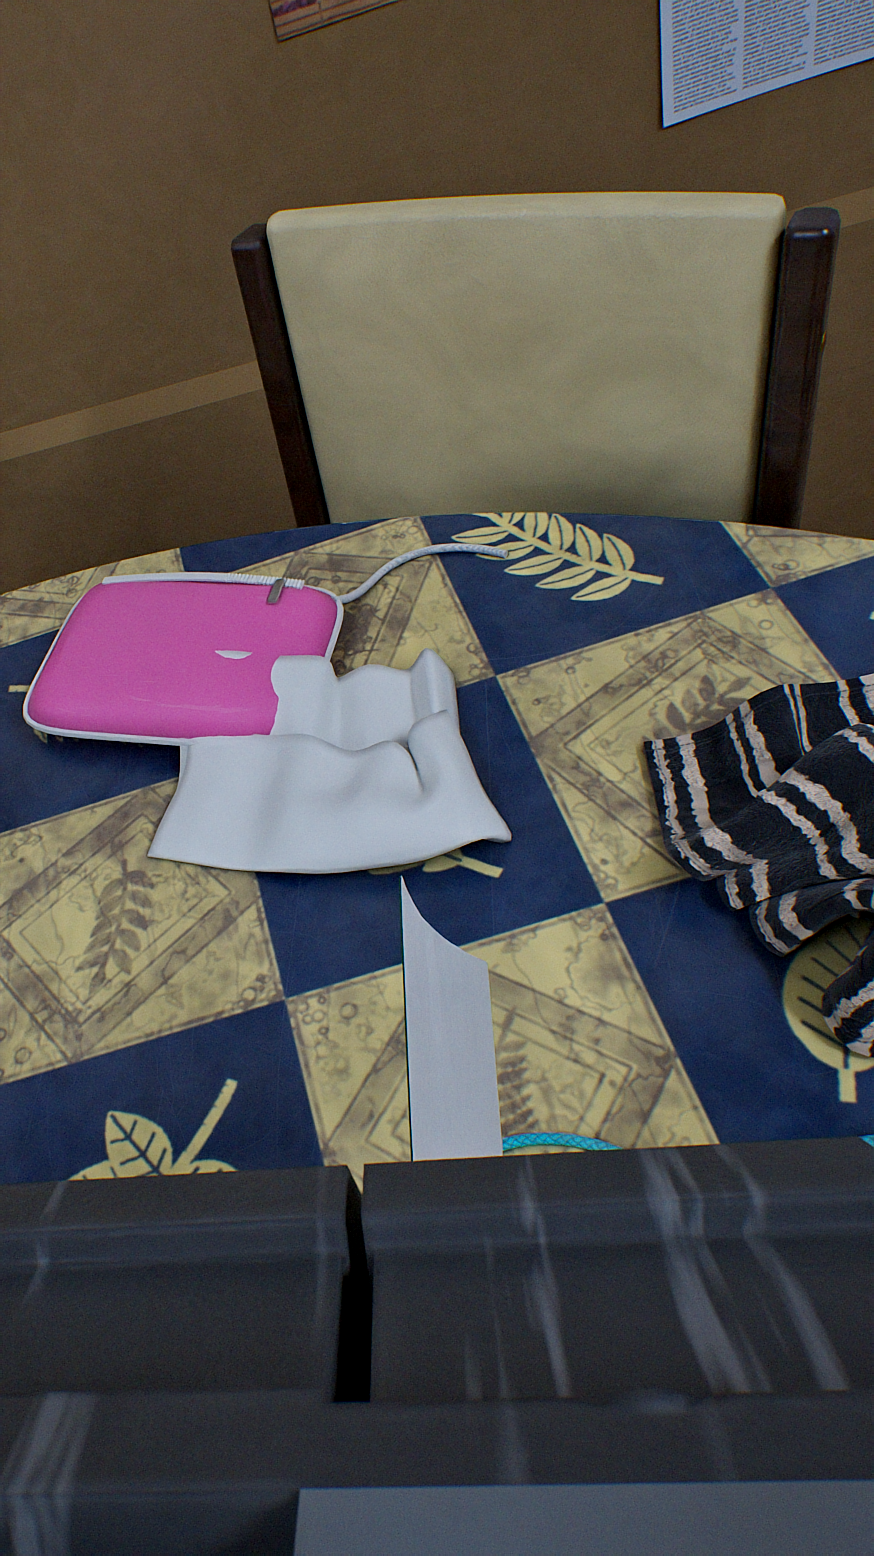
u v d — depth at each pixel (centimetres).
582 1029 50.6
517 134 87.1
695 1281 5.2
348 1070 52.1
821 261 58.3
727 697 59.7
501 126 86.6
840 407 107.2
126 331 96.3
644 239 61.9
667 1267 5.3
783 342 61.9
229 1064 53.8
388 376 74.2
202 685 65.2
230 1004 55.8
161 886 61.3
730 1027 49.0
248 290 74.1
